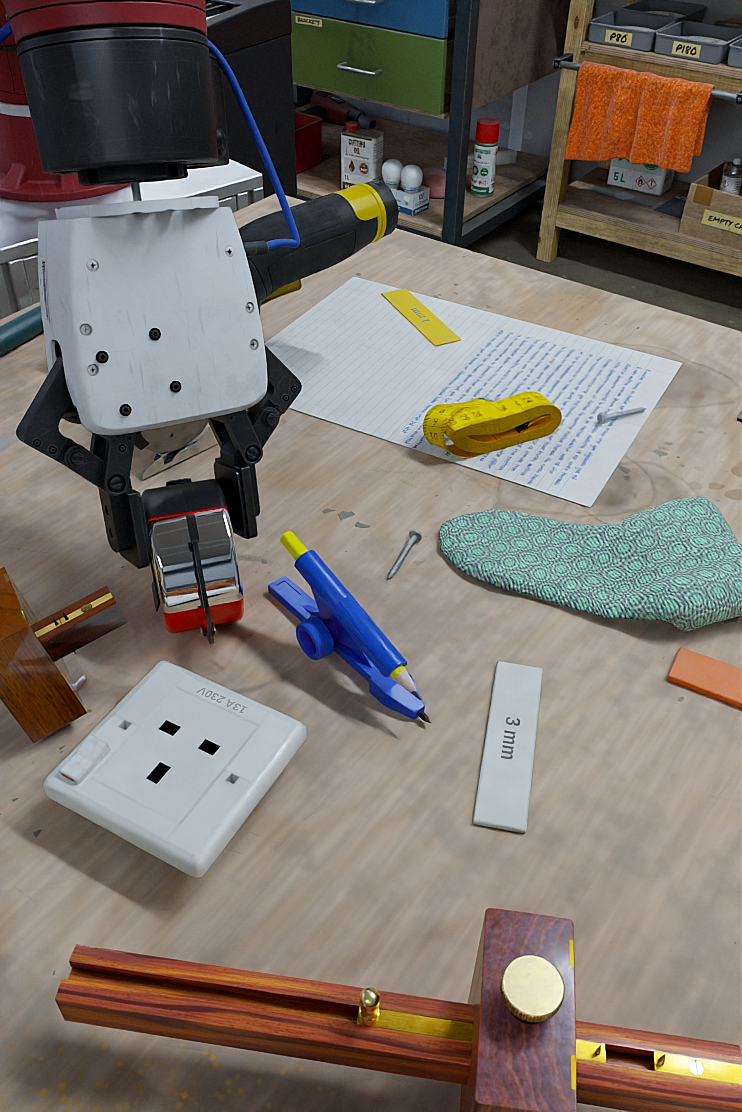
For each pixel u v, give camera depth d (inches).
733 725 18.71
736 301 101.58
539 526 22.69
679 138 89.87
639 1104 12.25
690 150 89.65
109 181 16.57
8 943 15.23
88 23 15.08
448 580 21.76
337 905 15.78
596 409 27.16
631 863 16.43
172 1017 12.59
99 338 16.94
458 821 17.01
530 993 11.27
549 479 24.64
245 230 23.94
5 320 30.78
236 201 45.59
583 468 25.02
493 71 95.14
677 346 30.03
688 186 108.23
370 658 18.35
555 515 23.58
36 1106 13.45
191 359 17.94
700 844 16.72
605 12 104.77
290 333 30.29
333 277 33.43
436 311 31.53
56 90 15.60
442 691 19.28
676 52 88.92
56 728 17.93
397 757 18.04
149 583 21.57
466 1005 12.76
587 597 20.88
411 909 15.75
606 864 16.41
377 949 15.23
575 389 27.96
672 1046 12.39
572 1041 11.35
